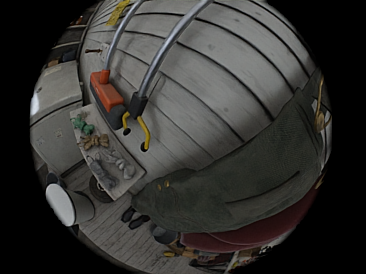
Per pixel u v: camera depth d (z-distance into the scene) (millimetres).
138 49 178
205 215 89
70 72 337
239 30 80
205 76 149
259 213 53
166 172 304
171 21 118
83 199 350
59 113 238
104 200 570
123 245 288
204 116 181
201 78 153
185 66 156
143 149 214
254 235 67
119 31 116
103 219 429
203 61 141
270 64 86
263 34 60
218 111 159
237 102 141
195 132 198
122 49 196
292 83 69
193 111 186
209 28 104
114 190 234
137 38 167
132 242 383
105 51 207
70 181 426
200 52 131
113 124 215
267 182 53
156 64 126
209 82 150
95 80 200
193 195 101
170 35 94
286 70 68
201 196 97
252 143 63
